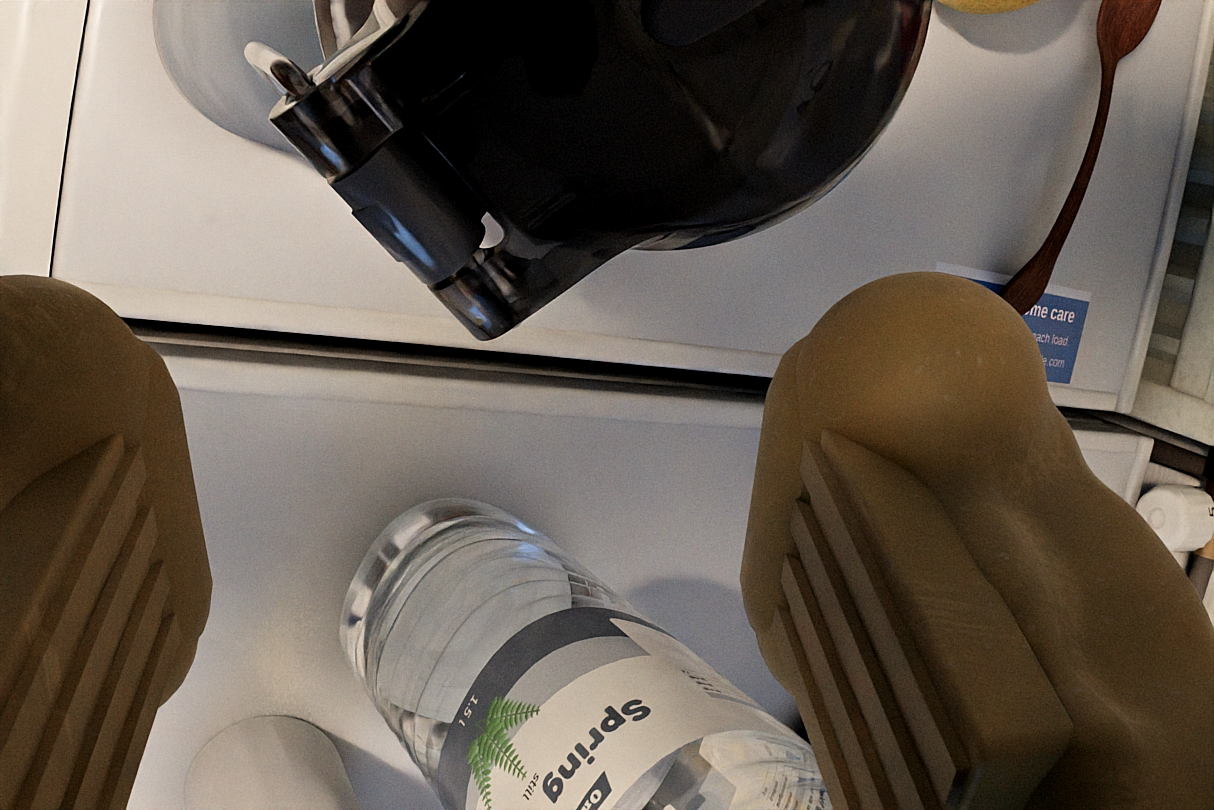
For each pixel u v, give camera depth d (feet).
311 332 1.315
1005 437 0.247
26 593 0.204
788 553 0.283
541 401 1.472
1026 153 1.758
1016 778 0.187
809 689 0.268
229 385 1.284
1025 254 1.811
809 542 0.265
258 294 1.277
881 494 0.239
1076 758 0.184
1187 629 0.215
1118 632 0.214
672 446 1.585
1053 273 1.853
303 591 1.392
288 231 1.274
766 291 1.591
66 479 0.233
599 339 1.487
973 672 0.197
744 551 0.305
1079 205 1.746
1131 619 0.217
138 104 1.164
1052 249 1.751
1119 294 1.948
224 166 1.223
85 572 0.221
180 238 1.221
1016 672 0.197
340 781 1.349
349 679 1.451
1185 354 1.981
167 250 1.218
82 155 1.152
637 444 1.558
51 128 1.132
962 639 0.204
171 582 0.277
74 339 0.241
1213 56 1.961
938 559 0.222
